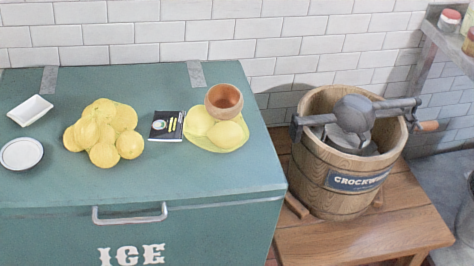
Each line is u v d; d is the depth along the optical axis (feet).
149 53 4.594
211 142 3.419
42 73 4.058
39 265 3.246
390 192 4.465
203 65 4.265
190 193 3.004
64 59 4.502
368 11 4.694
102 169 3.148
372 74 5.160
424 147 6.042
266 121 5.301
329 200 3.995
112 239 3.163
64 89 3.884
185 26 4.495
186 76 4.113
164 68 4.204
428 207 4.284
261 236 3.386
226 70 4.210
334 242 3.967
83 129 3.070
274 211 3.231
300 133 3.939
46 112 3.623
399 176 4.650
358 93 4.438
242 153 3.330
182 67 4.227
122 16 4.340
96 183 3.037
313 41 4.792
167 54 4.628
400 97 5.438
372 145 4.357
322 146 3.755
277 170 3.193
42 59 4.470
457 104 5.690
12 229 2.982
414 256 4.223
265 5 4.485
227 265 3.551
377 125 4.363
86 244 3.161
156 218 2.862
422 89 5.422
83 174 3.099
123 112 3.336
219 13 4.463
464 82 5.484
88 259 3.267
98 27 4.367
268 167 3.216
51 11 4.218
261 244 3.448
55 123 3.521
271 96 5.109
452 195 5.373
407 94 5.207
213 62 4.311
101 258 3.275
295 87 5.089
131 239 3.189
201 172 3.163
